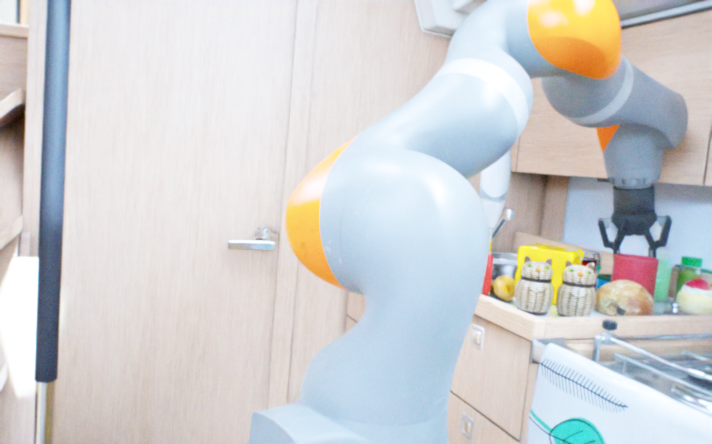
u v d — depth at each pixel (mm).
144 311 1540
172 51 1486
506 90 766
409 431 659
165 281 1549
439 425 689
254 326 1646
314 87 1619
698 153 1226
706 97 1214
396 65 1692
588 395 833
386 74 1685
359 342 657
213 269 1588
